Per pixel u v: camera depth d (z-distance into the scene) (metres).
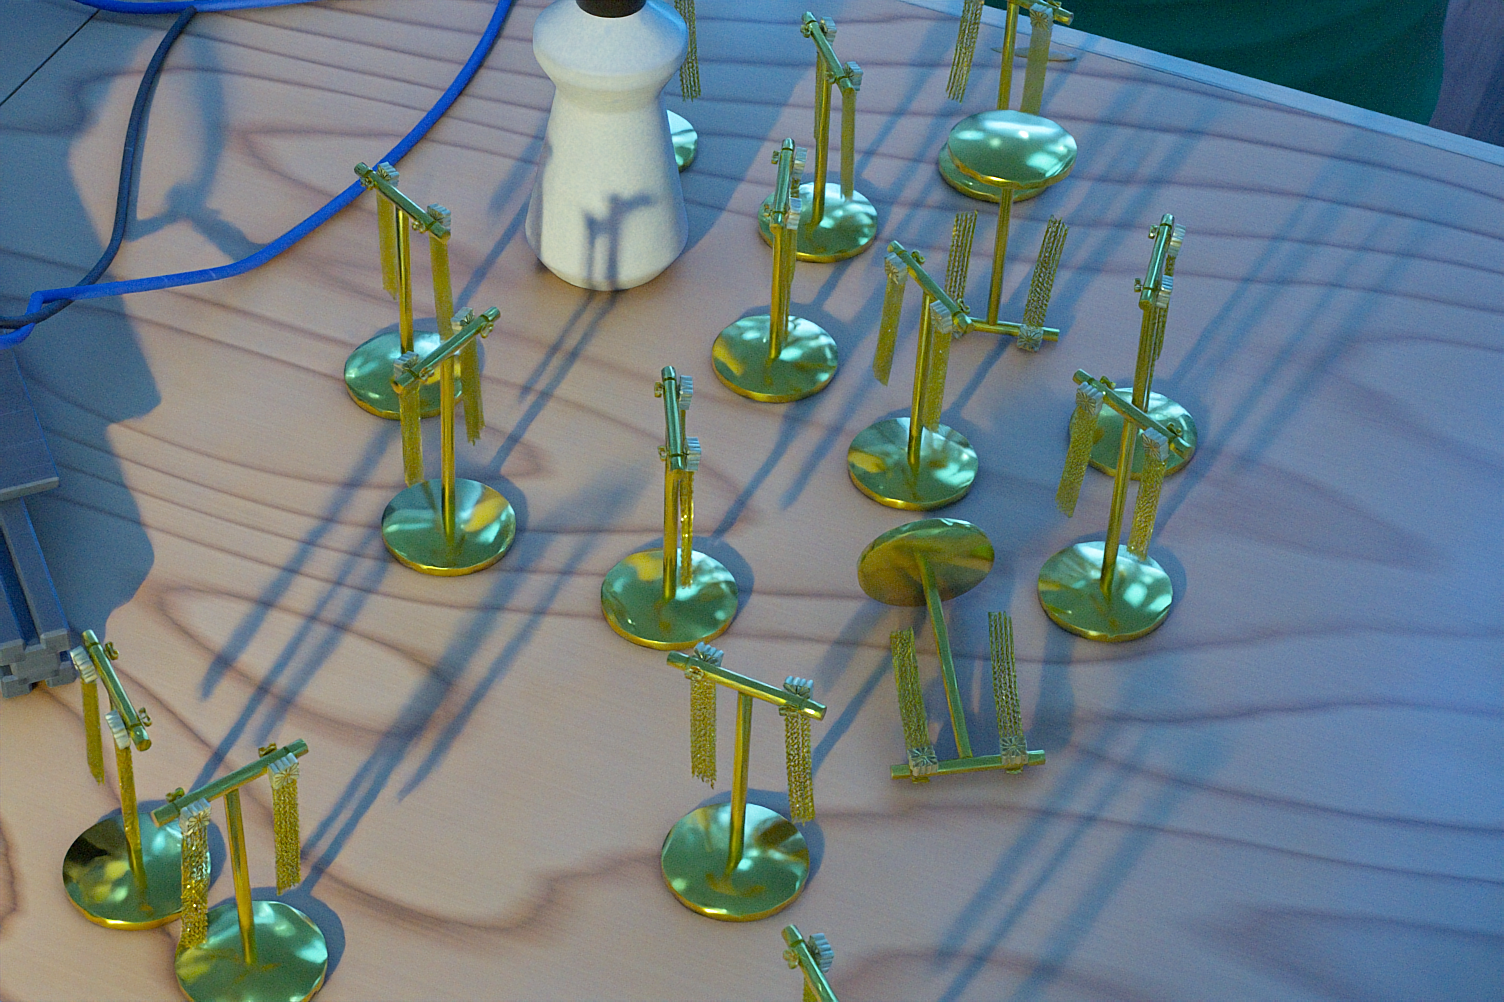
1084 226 1.547
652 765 1.277
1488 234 1.558
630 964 1.203
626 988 1.194
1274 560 1.380
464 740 1.283
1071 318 1.495
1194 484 1.414
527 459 1.407
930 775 1.272
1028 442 1.429
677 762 1.279
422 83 1.611
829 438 1.426
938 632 1.307
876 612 1.346
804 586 1.356
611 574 1.349
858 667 1.322
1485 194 1.582
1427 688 1.327
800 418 1.435
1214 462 1.425
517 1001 1.187
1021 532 1.386
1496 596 1.369
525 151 1.572
